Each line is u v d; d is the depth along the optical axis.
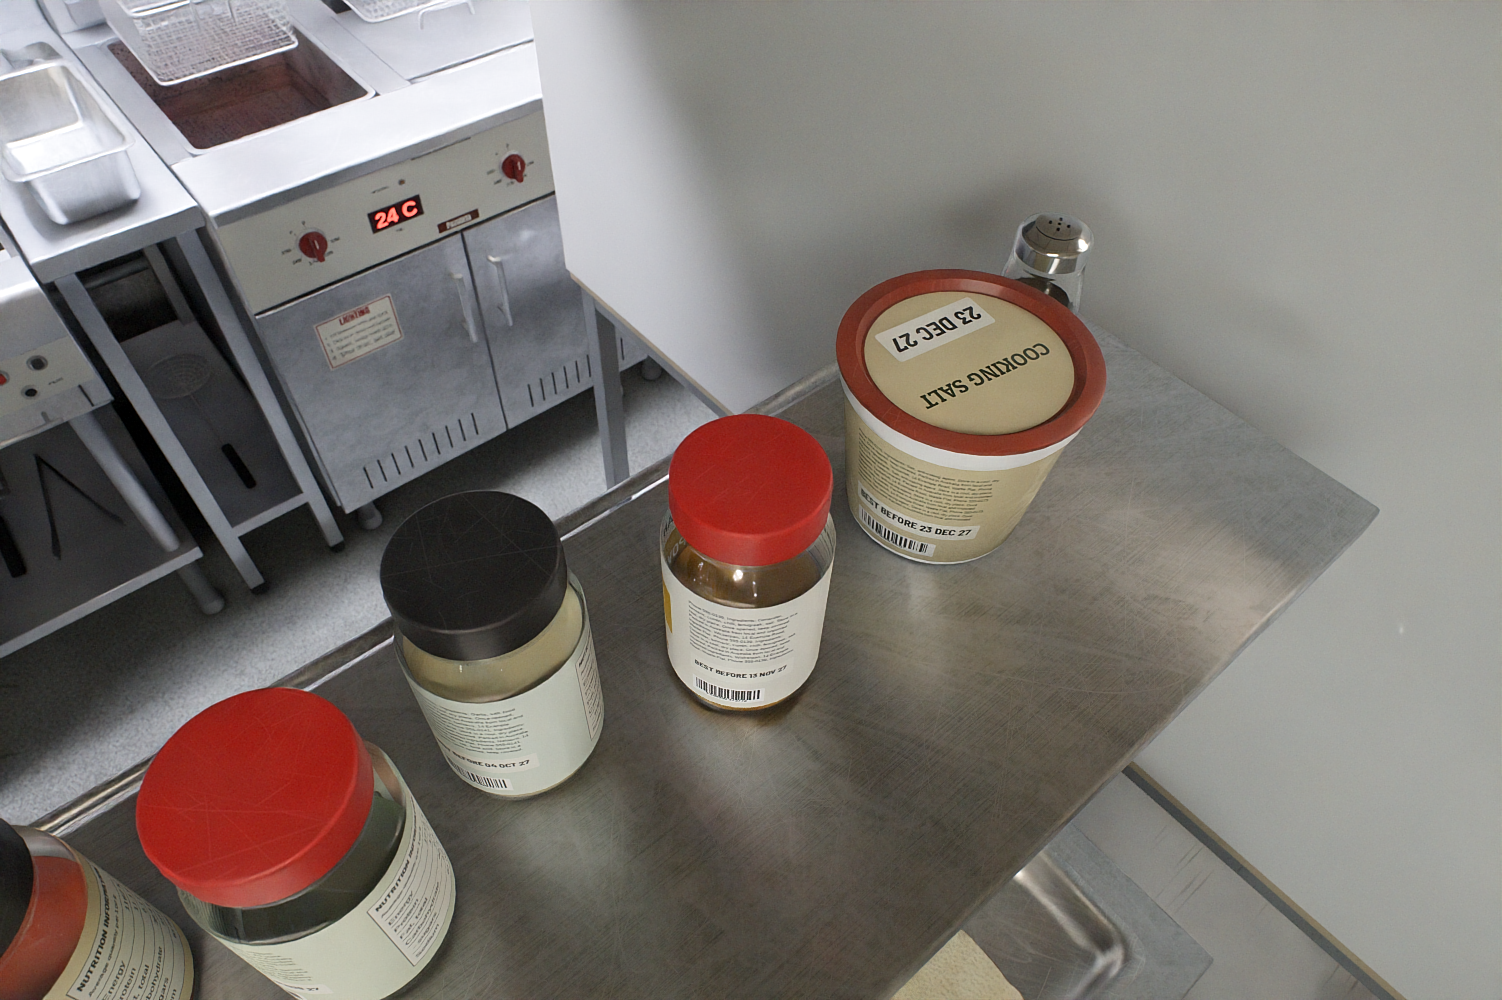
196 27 1.852
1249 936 1.557
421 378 2.019
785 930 0.390
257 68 2.029
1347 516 0.534
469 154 1.776
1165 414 0.579
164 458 2.402
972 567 0.505
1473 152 0.554
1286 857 0.966
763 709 0.451
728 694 0.430
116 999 0.315
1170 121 0.682
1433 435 0.650
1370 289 0.635
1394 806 0.831
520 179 1.841
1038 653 0.474
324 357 1.836
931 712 0.452
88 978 0.300
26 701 1.989
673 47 1.074
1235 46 0.624
